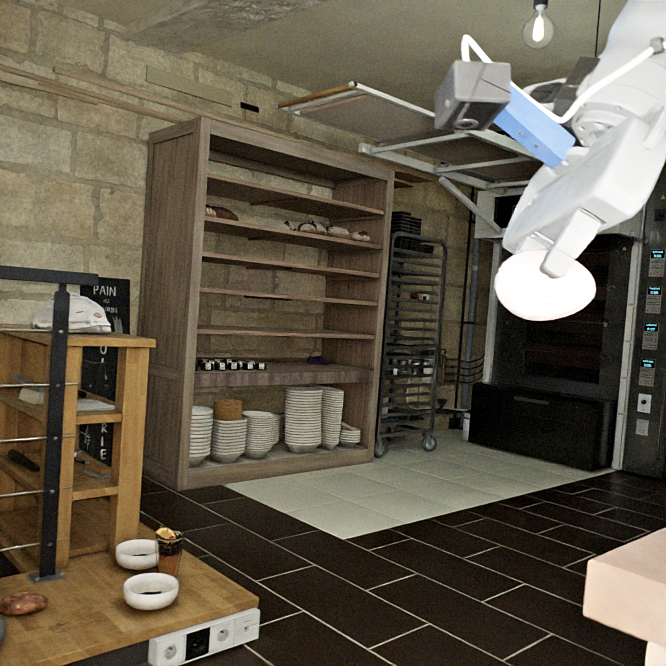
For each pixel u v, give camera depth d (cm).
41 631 176.5
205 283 434.2
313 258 494.3
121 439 228.3
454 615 235.1
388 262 466.3
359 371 447.9
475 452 523.3
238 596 206.6
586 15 330.0
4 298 353.3
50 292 368.6
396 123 374.4
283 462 409.7
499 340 571.7
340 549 291.8
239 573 258.2
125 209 393.7
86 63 372.0
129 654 181.3
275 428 429.6
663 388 461.2
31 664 161.0
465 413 573.7
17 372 260.0
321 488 387.8
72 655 167.8
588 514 373.2
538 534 331.8
